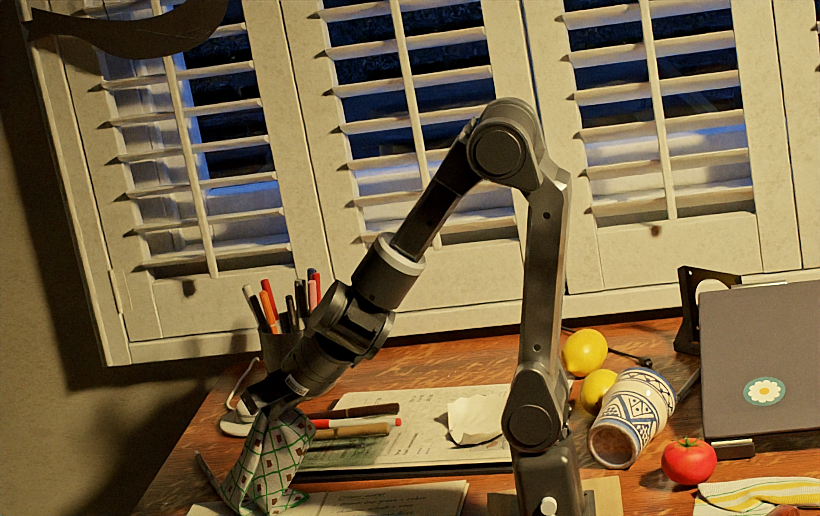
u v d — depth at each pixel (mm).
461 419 2217
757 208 2391
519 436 1871
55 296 2653
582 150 2405
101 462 2732
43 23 2429
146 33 2411
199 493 2197
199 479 2236
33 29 2434
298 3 2401
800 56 2316
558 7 2346
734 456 2024
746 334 2132
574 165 2413
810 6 2293
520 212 2447
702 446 1975
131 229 2549
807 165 2361
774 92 2337
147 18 2403
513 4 2355
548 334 1850
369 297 1868
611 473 2051
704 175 2475
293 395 2001
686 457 1962
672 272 2441
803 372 2062
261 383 1977
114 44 2423
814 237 2391
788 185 2374
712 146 2460
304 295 2438
